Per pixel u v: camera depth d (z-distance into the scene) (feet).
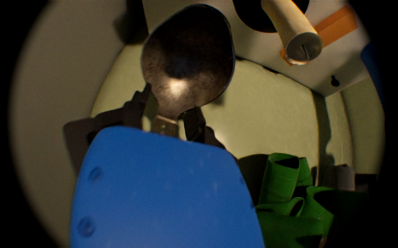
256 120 0.830
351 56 0.432
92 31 0.460
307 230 0.182
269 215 0.319
